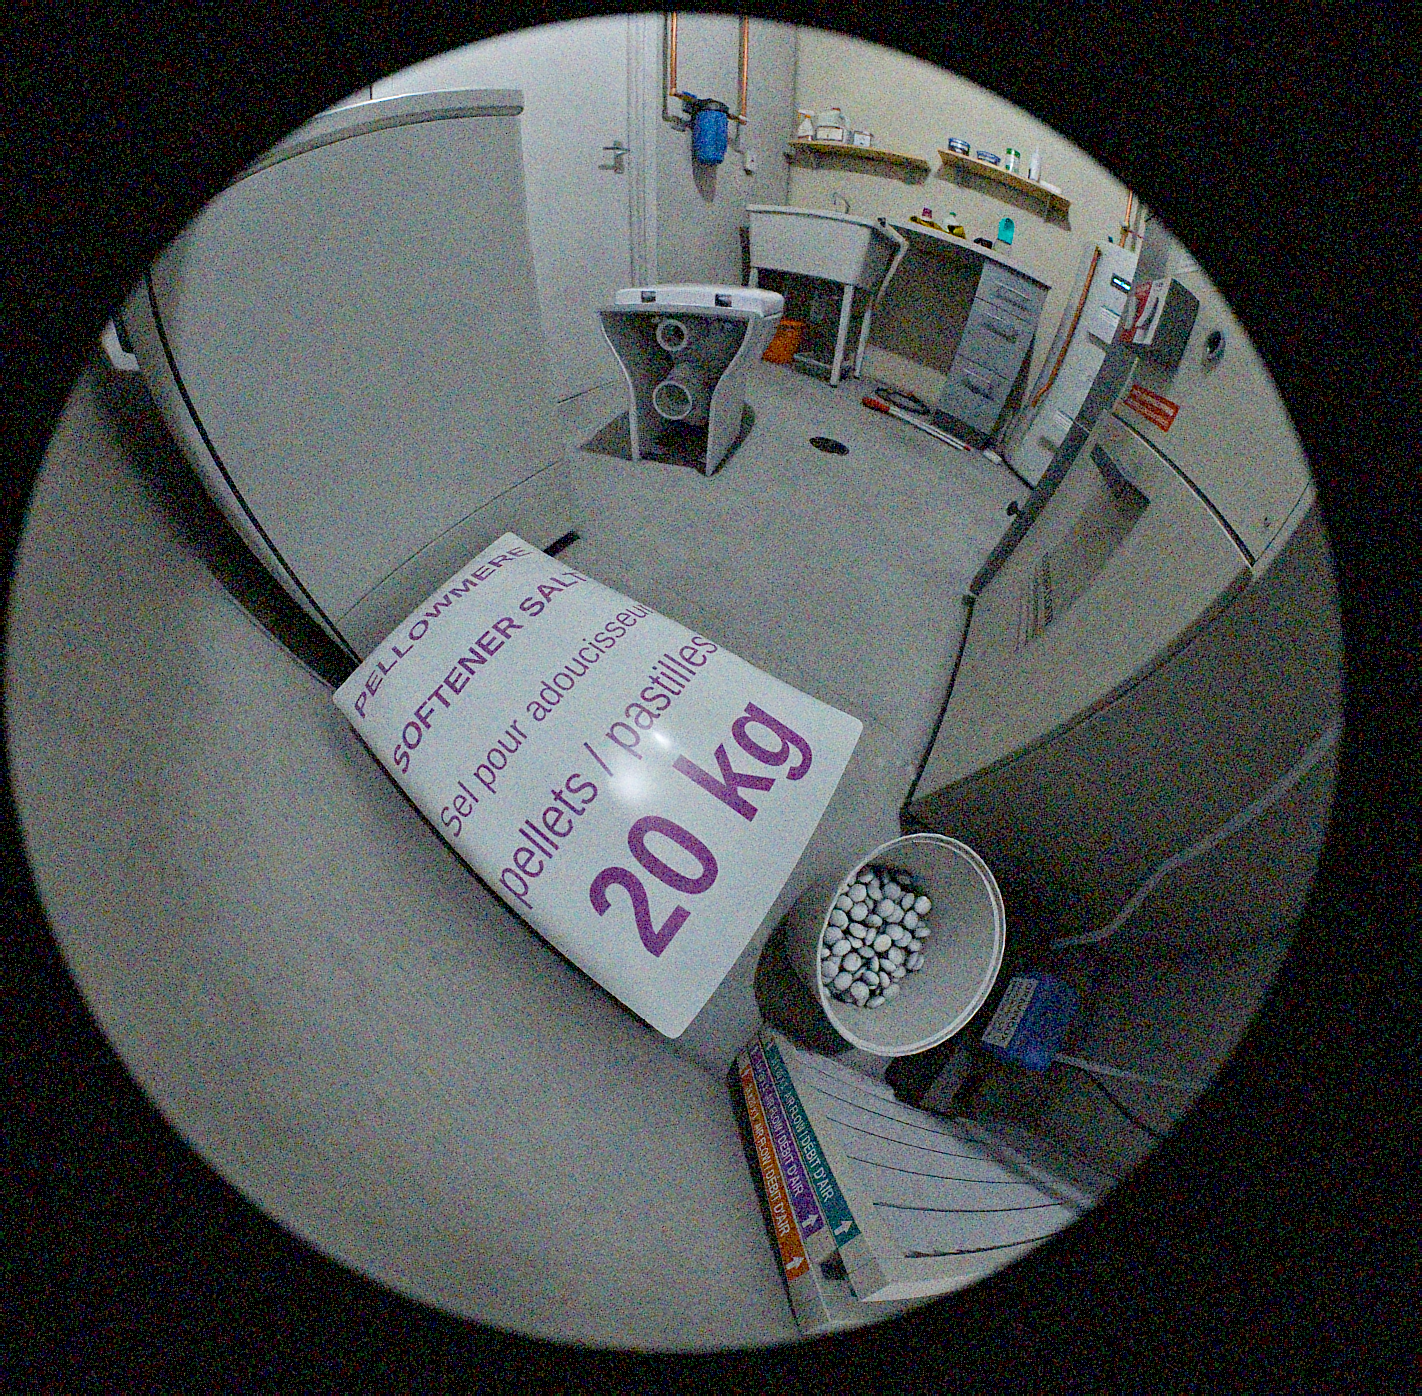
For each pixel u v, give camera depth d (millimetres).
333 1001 97
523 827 280
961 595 704
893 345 1353
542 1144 99
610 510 808
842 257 841
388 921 198
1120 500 197
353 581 404
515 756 300
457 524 502
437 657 358
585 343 1071
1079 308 389
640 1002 242
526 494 574
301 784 224
